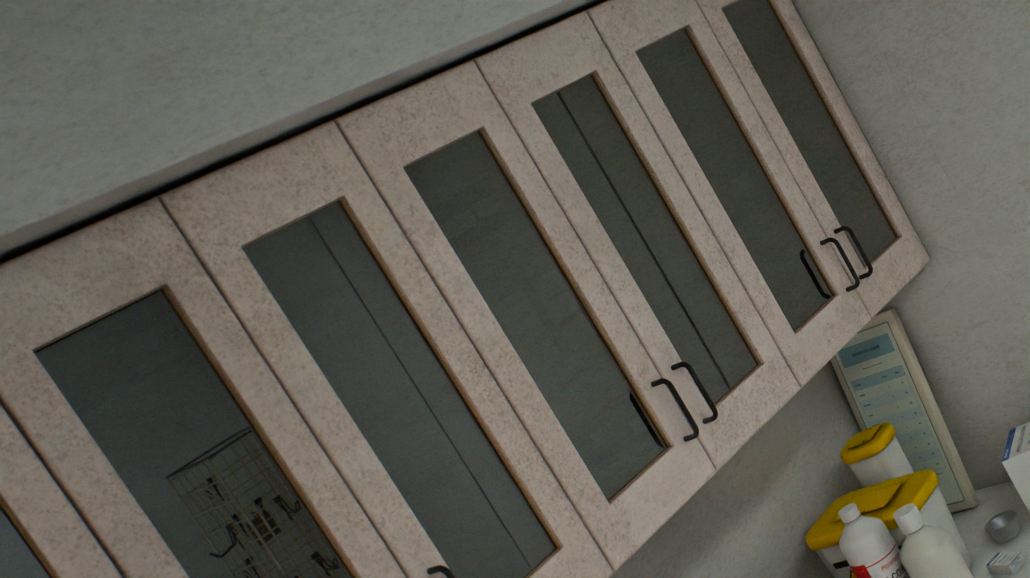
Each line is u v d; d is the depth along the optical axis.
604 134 2.266
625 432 2.213
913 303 2.820
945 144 2.621
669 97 2.374
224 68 1.550
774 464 2.742
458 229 1.956
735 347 2.336
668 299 2.201
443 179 2.295
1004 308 2.721
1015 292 2.692
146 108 1.466
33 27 1.399
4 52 1.370
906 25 2.550
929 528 2.372
